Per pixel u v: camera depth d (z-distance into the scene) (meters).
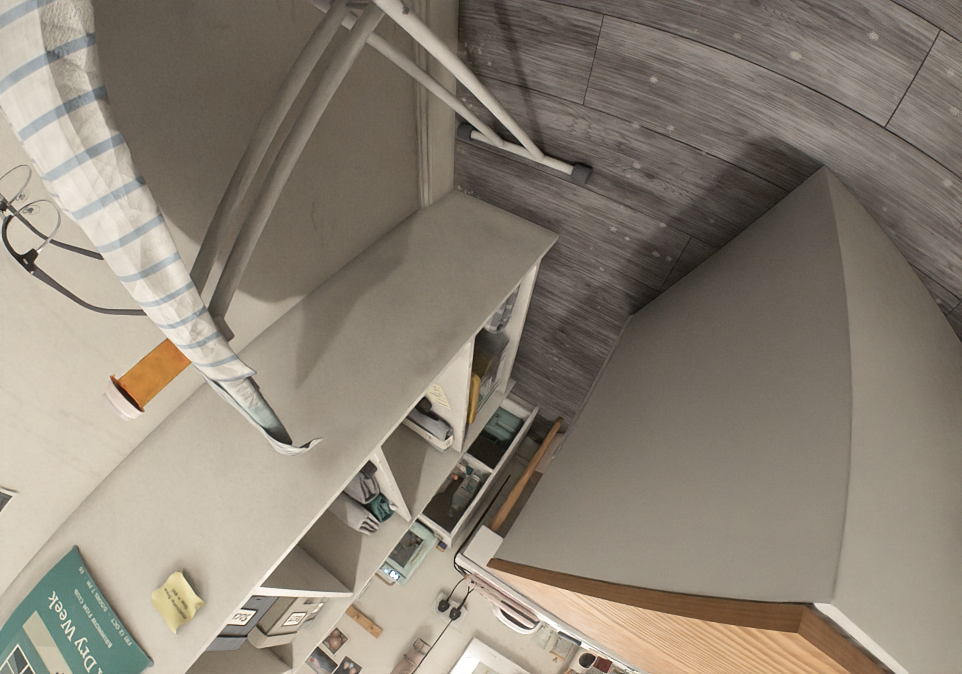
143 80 0.383
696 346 0.610
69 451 0.508
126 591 0.484
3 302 0.345
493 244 1.017
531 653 1.454
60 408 0.471
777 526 0.258
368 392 0.743
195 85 0.446
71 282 0.424
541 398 1.703
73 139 0.116
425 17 0.701
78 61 0.098
